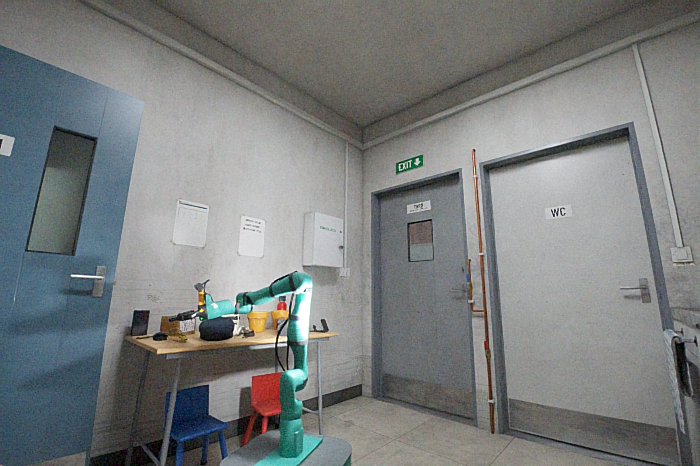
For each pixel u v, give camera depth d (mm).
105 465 1562
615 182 2049
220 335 1576
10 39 1499
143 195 1876
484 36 2313
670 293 1701
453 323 2660
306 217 2776
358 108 3257
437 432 2195
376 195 3402
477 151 2638
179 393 1642
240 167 2396
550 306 2196
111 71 1826
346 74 2755
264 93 2608
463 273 2672
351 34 2325
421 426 2301
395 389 2933
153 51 2021
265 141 2601
